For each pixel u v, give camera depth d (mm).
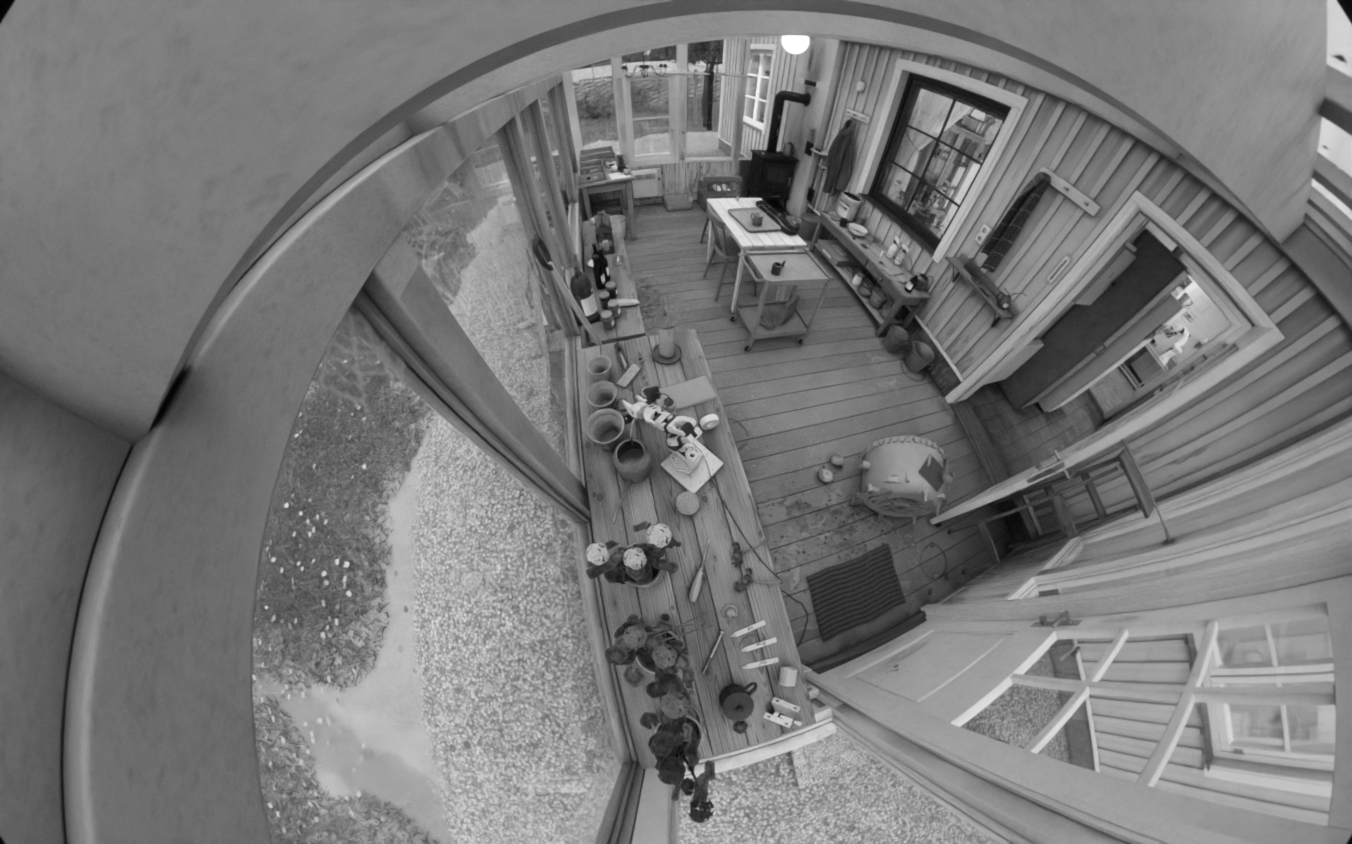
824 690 1034
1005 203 1207
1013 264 1327
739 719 660
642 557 699
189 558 51
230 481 84
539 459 718
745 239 2066
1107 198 595
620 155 2754
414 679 1281
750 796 1053
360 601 1425
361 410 2142
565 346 1690
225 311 84
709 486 1085
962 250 1700
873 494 1554
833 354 2449
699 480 1080
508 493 1897
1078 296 1124
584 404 1246
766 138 3692
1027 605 801
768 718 720
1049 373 1765
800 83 2390
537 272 3029
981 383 2001
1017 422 2142
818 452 2032
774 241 2068
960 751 364
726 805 1032
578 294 1485
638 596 916
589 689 1366
